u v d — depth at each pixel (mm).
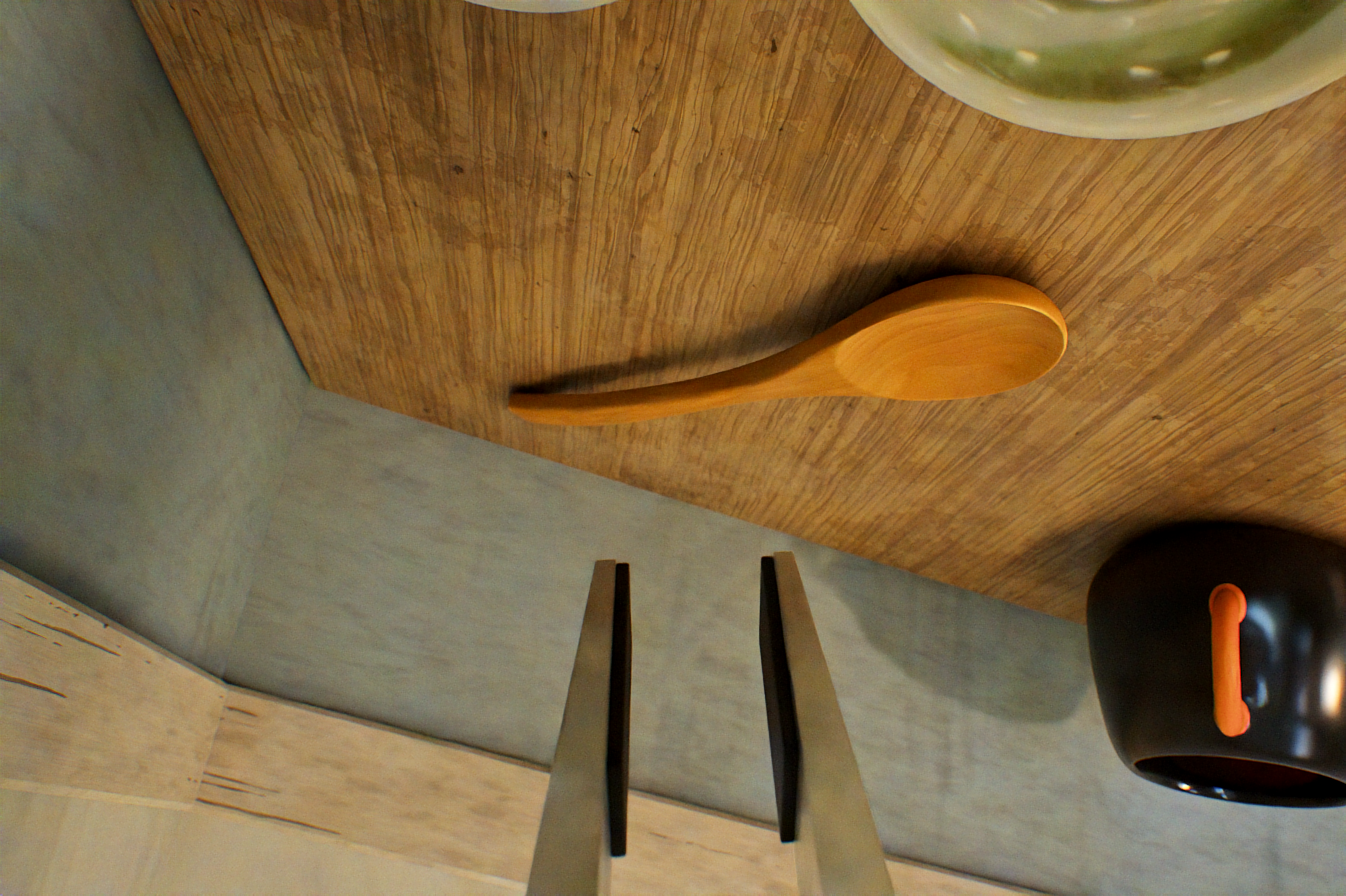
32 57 202
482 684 406
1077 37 161
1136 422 299
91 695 267
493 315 325
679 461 402
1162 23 157
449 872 380
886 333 269
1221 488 325
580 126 233
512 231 278
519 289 306
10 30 194
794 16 191
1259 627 321
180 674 326
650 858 399
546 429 401
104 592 276
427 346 356
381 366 380
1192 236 222
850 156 223
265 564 397
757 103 214
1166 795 473
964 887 429
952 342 270
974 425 322
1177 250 227
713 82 211
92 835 297
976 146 212
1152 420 296
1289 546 327
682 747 420
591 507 439
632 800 403
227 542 361
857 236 248
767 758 428
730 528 453
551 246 281
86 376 245
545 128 236
